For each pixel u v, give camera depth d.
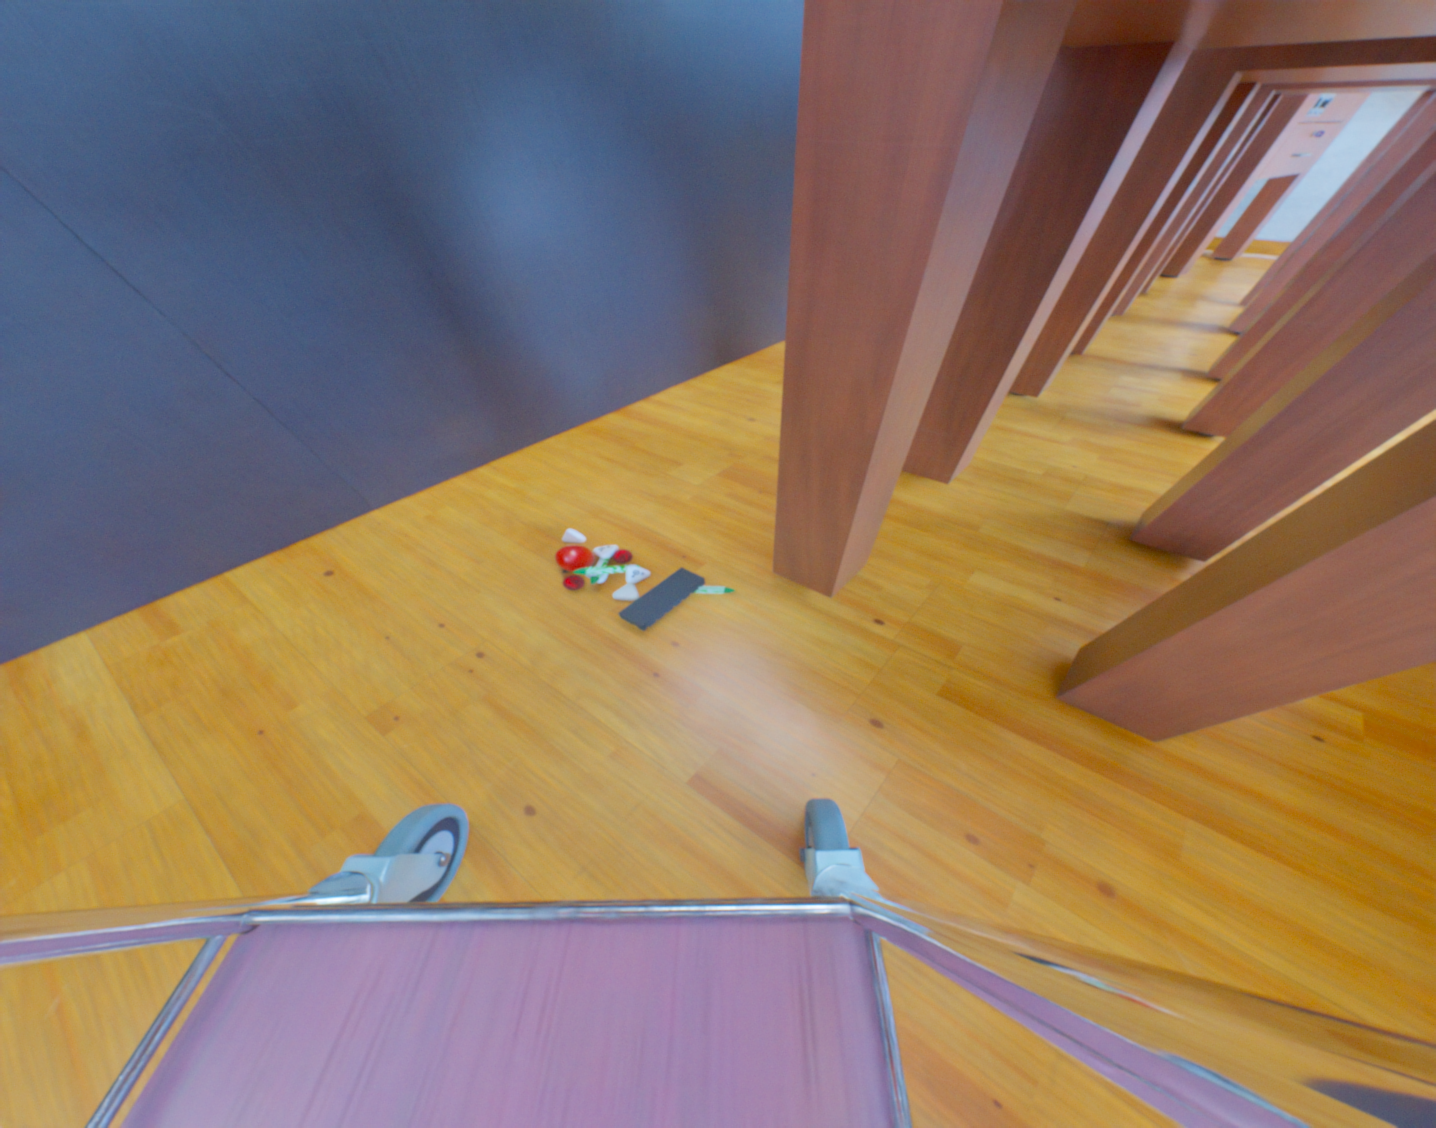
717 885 0.514
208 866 0.532
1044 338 1.248
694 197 1.158
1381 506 0.328
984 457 1.163
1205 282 2.381
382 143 0.715
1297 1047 0.057
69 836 0.555
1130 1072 0.077
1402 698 0.673
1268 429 0.666
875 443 0.501
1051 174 0.598
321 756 0.623
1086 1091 0.403
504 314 0.985
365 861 0.421
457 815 0.523
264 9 0.577
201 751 0.630
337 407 0.862
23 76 0.495
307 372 0.803
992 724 0.649
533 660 0.733
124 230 0.592
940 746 0.627
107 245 0.589
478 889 0.513
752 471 1.124
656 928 0.315
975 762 0.611
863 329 0.415
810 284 0.411
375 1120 0.255
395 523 0.988
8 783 0.601
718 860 0.532
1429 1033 0.427
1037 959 0.109
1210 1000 0.071
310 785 0.596
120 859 0.537
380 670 0.721
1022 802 0.574
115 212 0.580
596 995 0.291
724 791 0.587
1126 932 0.482
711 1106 0.258
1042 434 1.245
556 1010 0.286
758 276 1.483
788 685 0.696
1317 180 2.506
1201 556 0.852
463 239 0.859
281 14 0.587
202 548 0.833
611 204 1.019
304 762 0.618
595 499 1.046
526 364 1.083
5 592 0.691
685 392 1.458
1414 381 0.558
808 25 0.289
